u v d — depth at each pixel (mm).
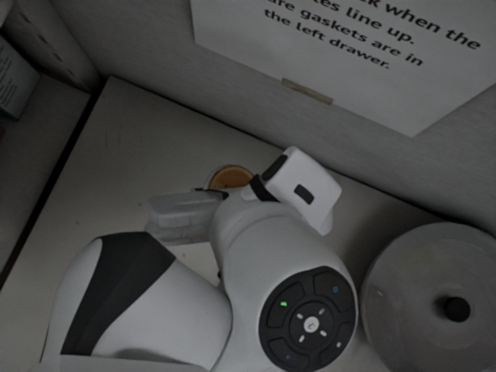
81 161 701
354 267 684
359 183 702
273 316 317
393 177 624
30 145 744
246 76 511
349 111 484
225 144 707
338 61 387
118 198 694
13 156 741
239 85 545
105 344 320
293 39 384
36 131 747
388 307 612
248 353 335
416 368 603
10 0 485
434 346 605
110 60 662
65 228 687
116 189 696
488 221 631
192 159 703
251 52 438
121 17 503
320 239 368
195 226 502
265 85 513
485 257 622
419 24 300
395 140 505
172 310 349
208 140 708
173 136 708
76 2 516
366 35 335
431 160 515
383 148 542
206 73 553
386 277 619
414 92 382
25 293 673
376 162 597
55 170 746
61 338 323
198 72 561
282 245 348
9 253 720
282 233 363
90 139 706
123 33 544
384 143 526
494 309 613
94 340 316
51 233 685
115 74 718
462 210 633
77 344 310
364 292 620
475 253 623
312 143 633
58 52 612
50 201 692
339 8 319
